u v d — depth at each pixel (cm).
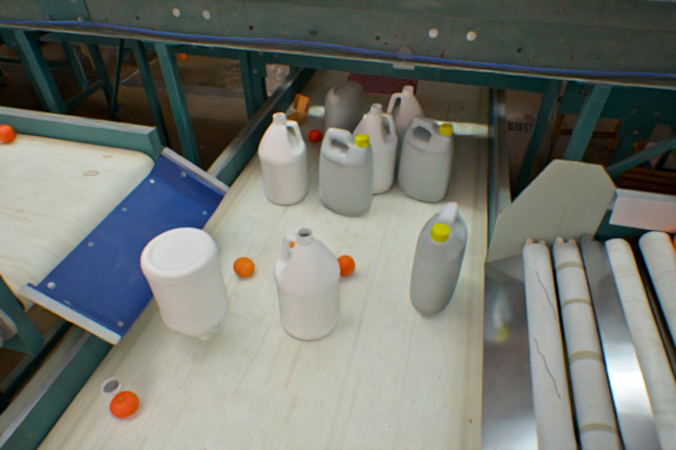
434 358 109.8
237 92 371.6
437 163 144.0
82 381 104.4
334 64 209.5
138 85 384.1
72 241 104.5
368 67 206.4
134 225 115.3
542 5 112.3
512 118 336.7
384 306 121.9
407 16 121.8
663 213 93.4
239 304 122.5
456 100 215.7
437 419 98.4
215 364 108.7
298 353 110.9
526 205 102.3
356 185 140.7
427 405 100.8
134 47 209.1
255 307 121.7
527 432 78.8
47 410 95.3
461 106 211.0
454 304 122.4
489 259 115.0
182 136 163.3
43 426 95.0
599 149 303.5
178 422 98.0
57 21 147.5
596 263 95.7
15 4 149.8
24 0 148.0
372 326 117.0
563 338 190.1
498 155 162.1
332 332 115.6
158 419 98.5
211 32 138.8
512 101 358.0
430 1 118.1
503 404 85.0
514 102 356.7
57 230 103.5
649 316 83.0
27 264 95.9
